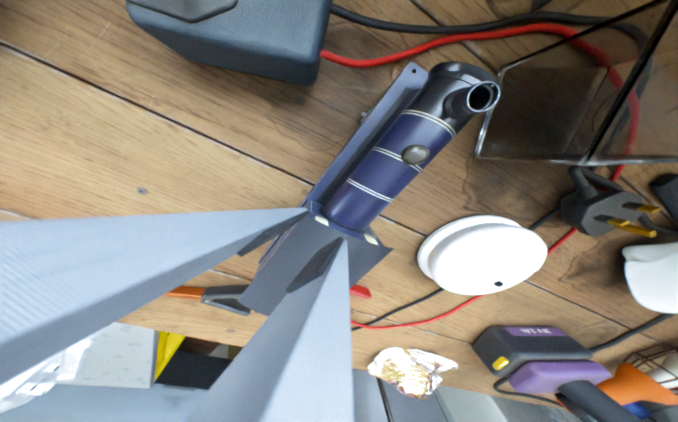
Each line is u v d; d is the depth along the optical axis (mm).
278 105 147
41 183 164
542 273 254
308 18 92
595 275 262
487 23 126
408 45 134
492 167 180
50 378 359
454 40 132
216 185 173
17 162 155
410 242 217
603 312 305
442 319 290
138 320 251
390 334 300
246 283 231
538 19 130
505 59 142
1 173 158
